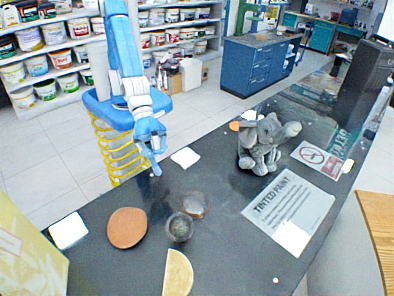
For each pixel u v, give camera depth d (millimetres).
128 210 606
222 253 589
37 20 2364
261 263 571
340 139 1031
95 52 868
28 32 2296
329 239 1254
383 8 4653
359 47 1432
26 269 347
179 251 588
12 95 2522
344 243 1087
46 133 2540
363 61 1414
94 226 627
